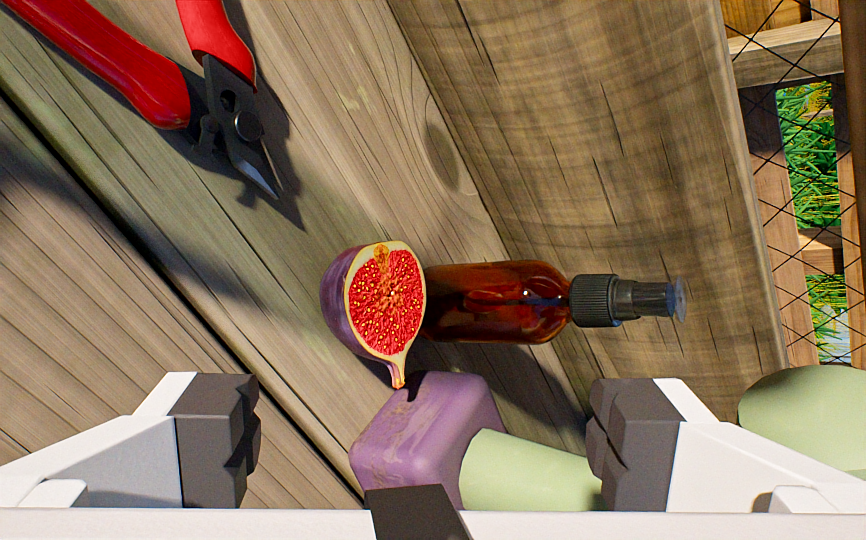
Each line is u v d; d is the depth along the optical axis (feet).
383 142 0.969
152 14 0.664
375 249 0.800
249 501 0.728
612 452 0.334
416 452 0.788
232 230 0.731
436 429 0.818
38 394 0.553
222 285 0.715
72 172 0.611
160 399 0.314
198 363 0.684
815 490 0.248
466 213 1.155
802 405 0.553
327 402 0.839
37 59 0.569
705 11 0.807
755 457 0.273
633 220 1.080
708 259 1.070
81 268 0.589
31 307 0.552
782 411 0.556
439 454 0.793
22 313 0.546
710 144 0.927
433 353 1.044
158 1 0.671
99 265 0.603
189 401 0.313
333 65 0.887
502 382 1.227
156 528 0.184
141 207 0.641
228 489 0.313
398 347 0.827
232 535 0.181
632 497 0.319
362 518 0.192
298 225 0.815
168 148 0.670
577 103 0.972
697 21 0.819
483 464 0.813
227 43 0.689
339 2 0.905
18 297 0.544
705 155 0.943
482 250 1.194
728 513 0.201
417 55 1.034
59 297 0.572
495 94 1.023
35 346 0.553
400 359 0.830
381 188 0.958
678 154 0.960
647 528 0.190
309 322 0.821
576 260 1.200
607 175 1.040
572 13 0.880
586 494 0.748
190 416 0.300
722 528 0.191
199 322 0.692
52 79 0.578
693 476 0.302
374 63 0.962
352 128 0.912
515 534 0.185
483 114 1.060
